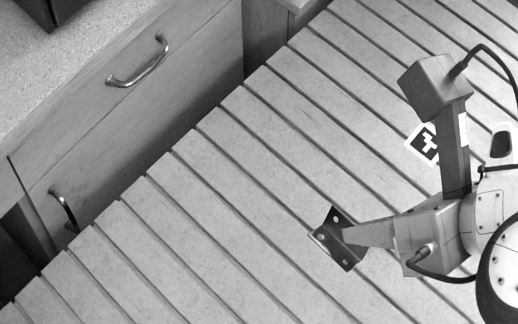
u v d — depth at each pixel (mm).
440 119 637
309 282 1084
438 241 608
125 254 1094
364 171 1169
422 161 1179
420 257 590
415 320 1040
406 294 1059
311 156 1184
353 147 1193
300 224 1134
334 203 1146
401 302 1053
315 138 1202
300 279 1073
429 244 604
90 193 1372
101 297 1056
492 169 611
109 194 1435
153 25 1245
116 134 1338
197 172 1170
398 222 635
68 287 1064
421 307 1048
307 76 1269
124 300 1054
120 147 1375
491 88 1258
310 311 1047
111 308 1047
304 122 1218
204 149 1191
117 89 1260
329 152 1188
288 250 1098
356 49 1301
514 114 1229
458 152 634
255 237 1109
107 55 1133
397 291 1062
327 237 768
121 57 1218
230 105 1236
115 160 1385
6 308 1043
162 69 1349
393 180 1161
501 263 463
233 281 1072
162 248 1099
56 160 1218
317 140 1200
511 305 450
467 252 639
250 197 1145
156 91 1374
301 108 1233
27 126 1056
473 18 1346
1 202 1144
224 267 1083
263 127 1213
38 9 1082
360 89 1254
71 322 1035
